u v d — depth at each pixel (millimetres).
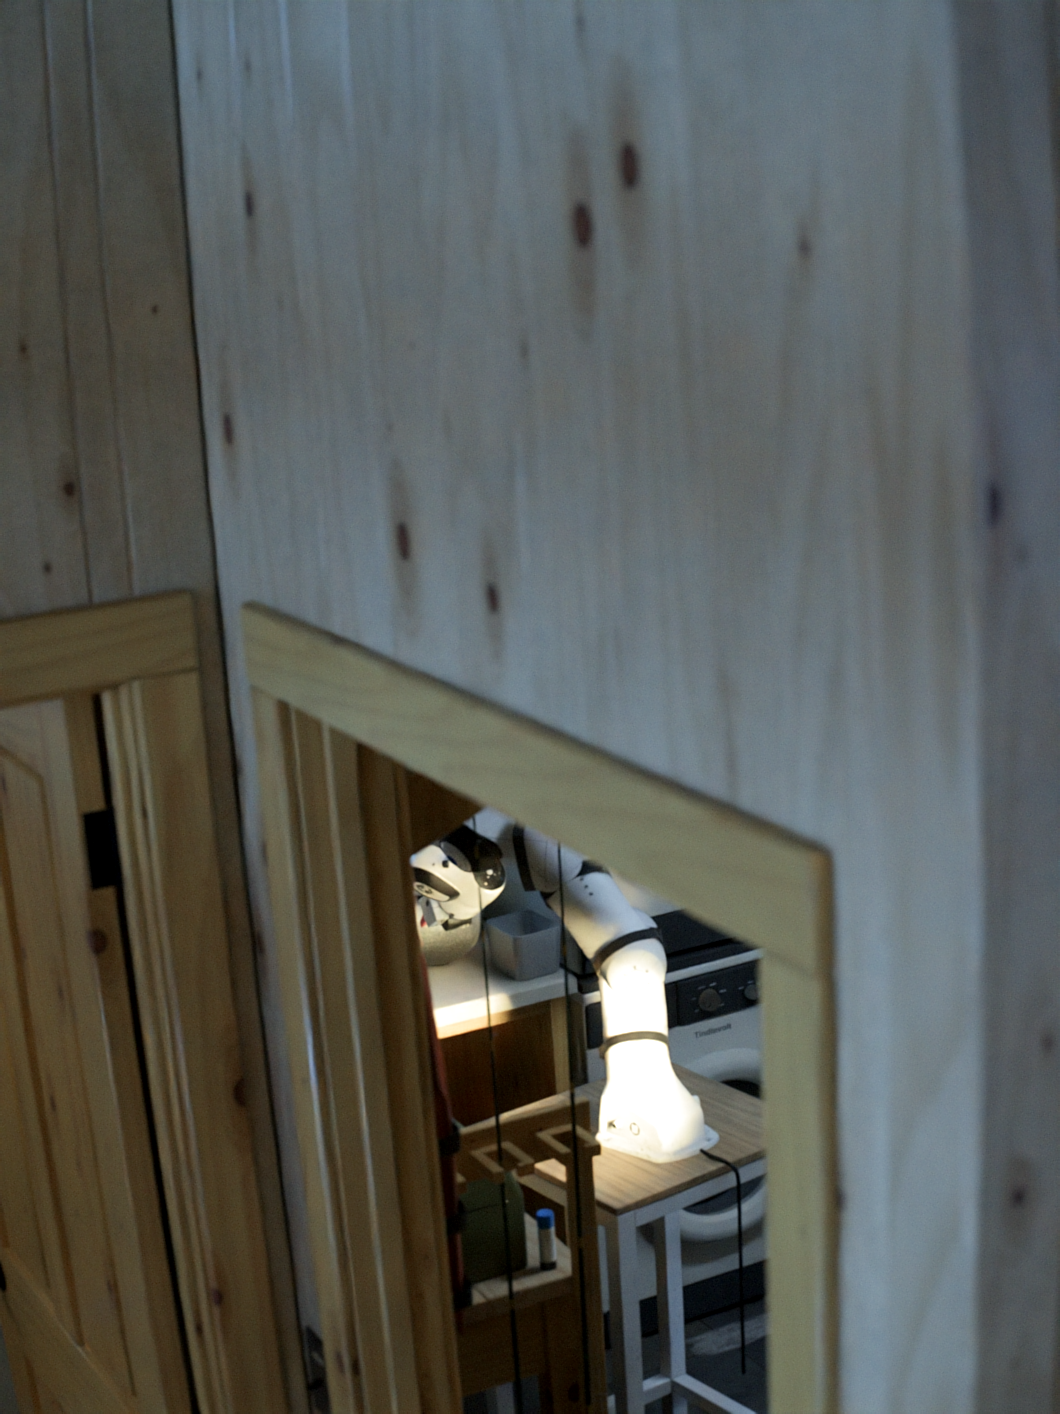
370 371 1929
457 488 1814
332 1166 2358
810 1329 1502
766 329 1381
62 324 2246
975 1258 1347
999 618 1256
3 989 2919
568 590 1674
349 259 1929
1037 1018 1329
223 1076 2467
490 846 3856
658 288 1487
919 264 1232
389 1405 2441
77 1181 2791
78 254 2239
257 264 2124
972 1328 1359
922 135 1206
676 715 1564
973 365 1216
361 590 2027
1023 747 1282
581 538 1642
